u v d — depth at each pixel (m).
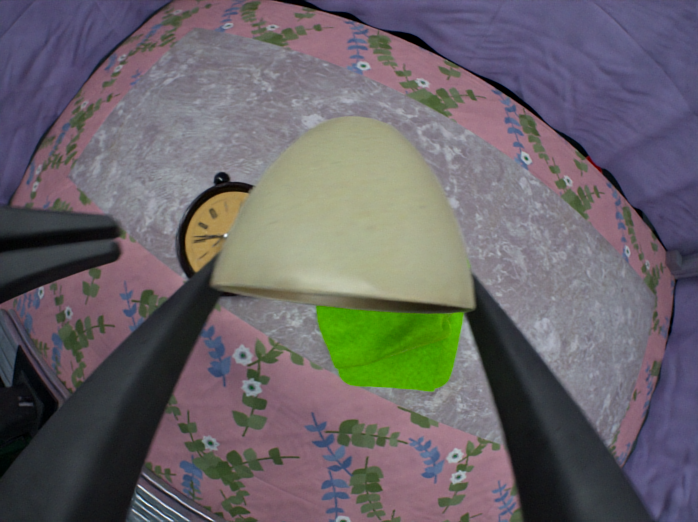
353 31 0.388
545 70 0.310
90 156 0.311
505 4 0.243
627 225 0.372
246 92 0.346
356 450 0.280
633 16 0.133
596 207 0.368
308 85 0.354
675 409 0.244
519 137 0.373
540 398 0.054
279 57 0.362
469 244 0.330
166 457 0.253
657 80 0.178
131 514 0.192
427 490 0.273
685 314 0.321
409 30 0.392
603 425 0.298
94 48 0.318
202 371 0.282
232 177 0.322
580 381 0.309
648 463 0.237
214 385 0.280
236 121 0.336
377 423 0.287
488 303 0.088
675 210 0.308
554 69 0.297
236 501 0.252
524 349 0.069
